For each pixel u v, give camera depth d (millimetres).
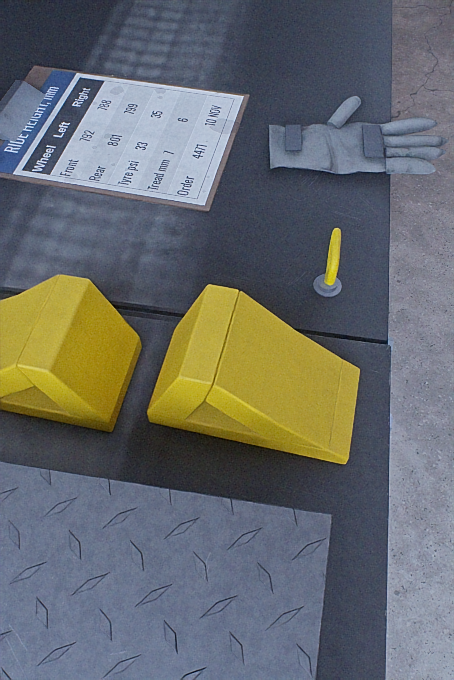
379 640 442
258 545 387
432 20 2320
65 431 536
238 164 732
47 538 393
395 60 2169
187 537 390
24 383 482
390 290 1583
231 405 470
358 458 522
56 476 407
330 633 445
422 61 2166
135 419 543
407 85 2085
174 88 811
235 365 469
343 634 445
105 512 398
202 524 393
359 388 560
